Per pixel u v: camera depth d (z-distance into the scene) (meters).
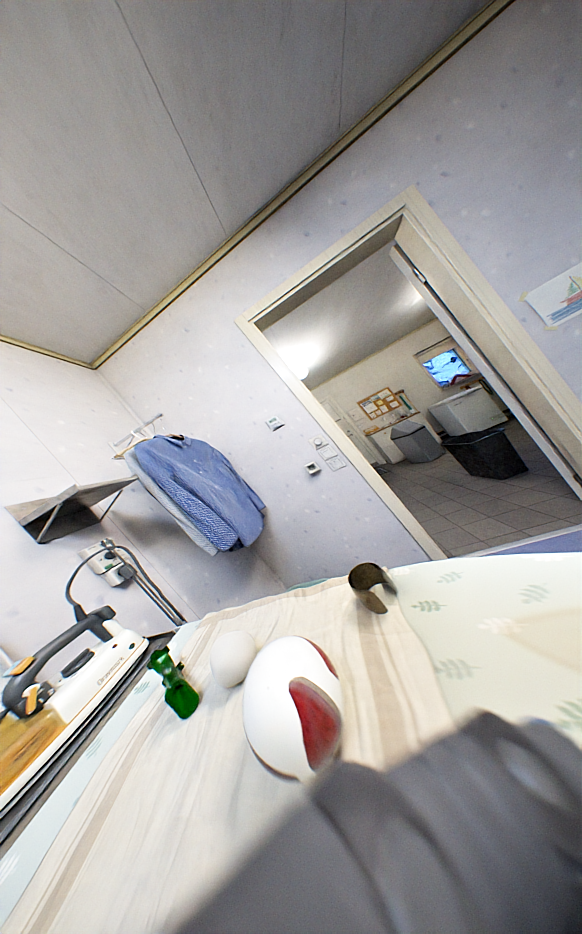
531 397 0.884
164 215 0.764
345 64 0.631
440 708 0.156
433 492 1.934
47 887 0.160
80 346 1.089
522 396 0.926
